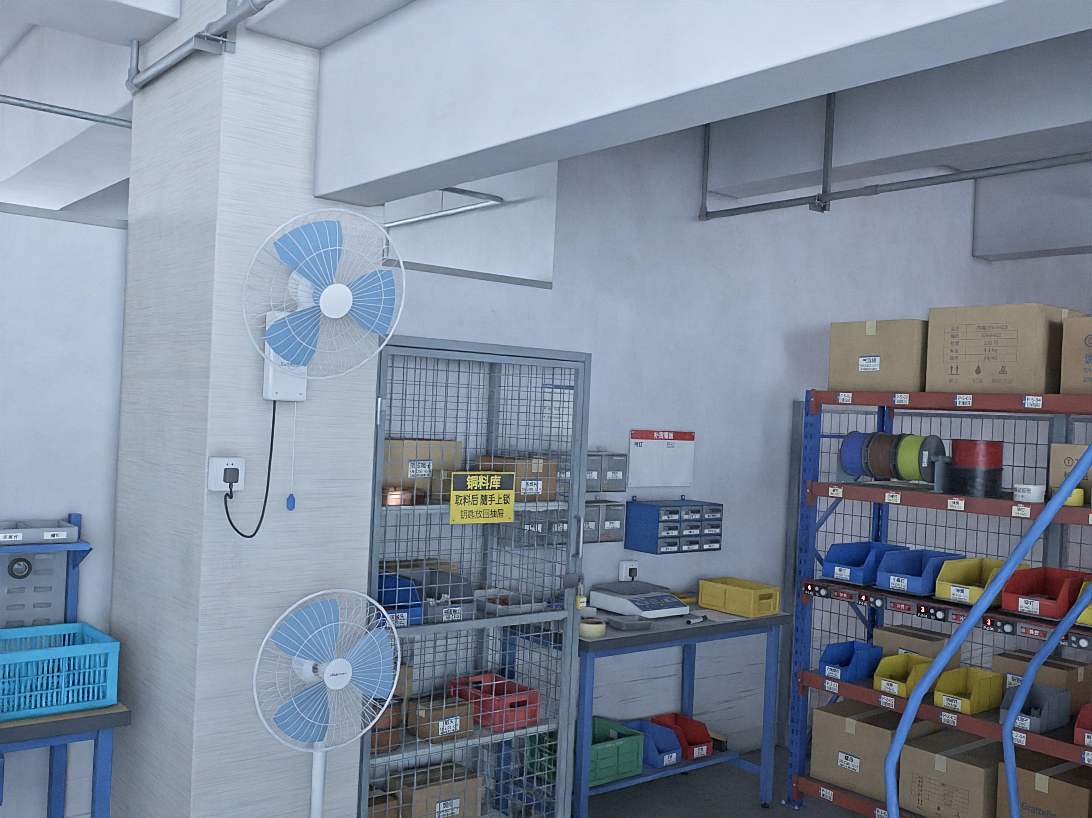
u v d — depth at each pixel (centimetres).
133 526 319.5
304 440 293.3
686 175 493.3
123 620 323.8
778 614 455.6
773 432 539.3
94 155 436.4
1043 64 375.1
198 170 287.3
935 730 454.5
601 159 459.7
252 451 283.8
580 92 204.3
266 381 282.8
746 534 528.4
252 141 281.1
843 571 449.9
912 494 420.7
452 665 418.4
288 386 284.4
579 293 454.1
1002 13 142.2
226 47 275.1
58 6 298.0
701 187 500.0
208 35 271.6
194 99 291.5
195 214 287.9
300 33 280.0
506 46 223.8
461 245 498.7
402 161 255.7
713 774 498.1
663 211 484.6
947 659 218.0
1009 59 385.0
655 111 195.3
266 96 283.2
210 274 278.0
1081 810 372.2
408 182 267.5
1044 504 380.1
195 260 286.8
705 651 512.0
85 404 328.2
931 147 408.4
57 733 273.5
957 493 410.1
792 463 547.3
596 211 458.8
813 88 177.7
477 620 351.6
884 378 438.0
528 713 373.7
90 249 327.7
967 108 397.2
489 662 429.9
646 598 437.5
